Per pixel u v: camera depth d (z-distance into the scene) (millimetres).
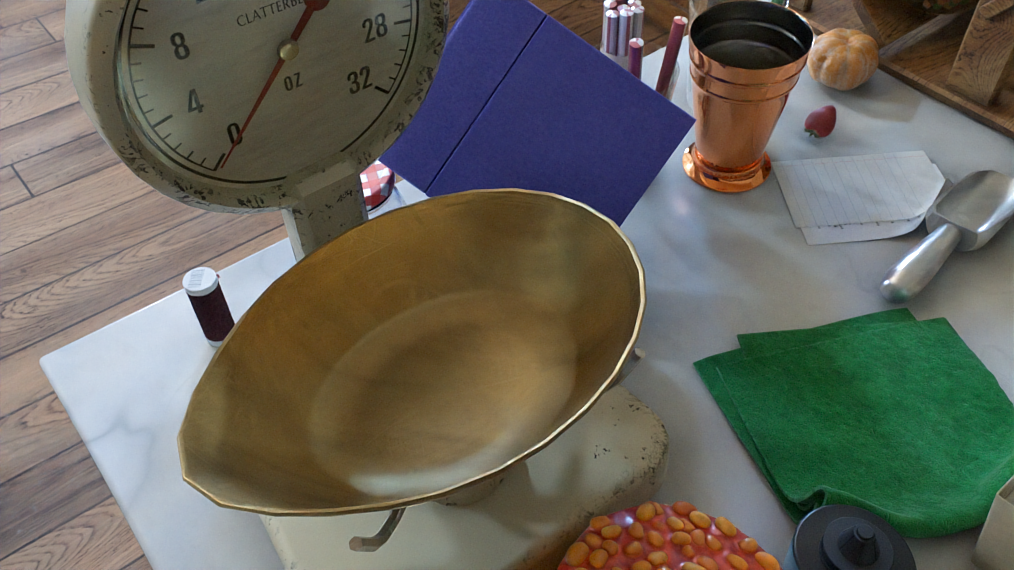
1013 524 531
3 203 2151
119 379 690
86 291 1970
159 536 608
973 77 838
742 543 497
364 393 536
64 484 1675
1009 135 829
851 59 856
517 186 599
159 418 666
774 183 806
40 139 2296
